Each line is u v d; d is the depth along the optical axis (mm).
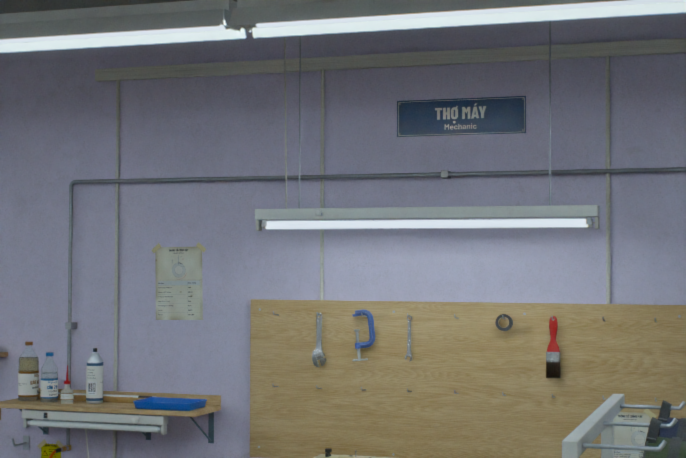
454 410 4577
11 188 5250
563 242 4505
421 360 4623
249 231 4898
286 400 4788
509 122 4580
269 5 3191
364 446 4683
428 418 4607
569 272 4495
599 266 4461
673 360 4335
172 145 5017
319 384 4747
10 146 5258
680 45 4366
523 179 4558
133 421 4673
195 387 4951
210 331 4938
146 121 5058
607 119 4450
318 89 4824
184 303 4977
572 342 4448
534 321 4493
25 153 5234
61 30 3332
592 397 4419
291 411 4780
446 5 2995
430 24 3169
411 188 4693
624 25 4460
